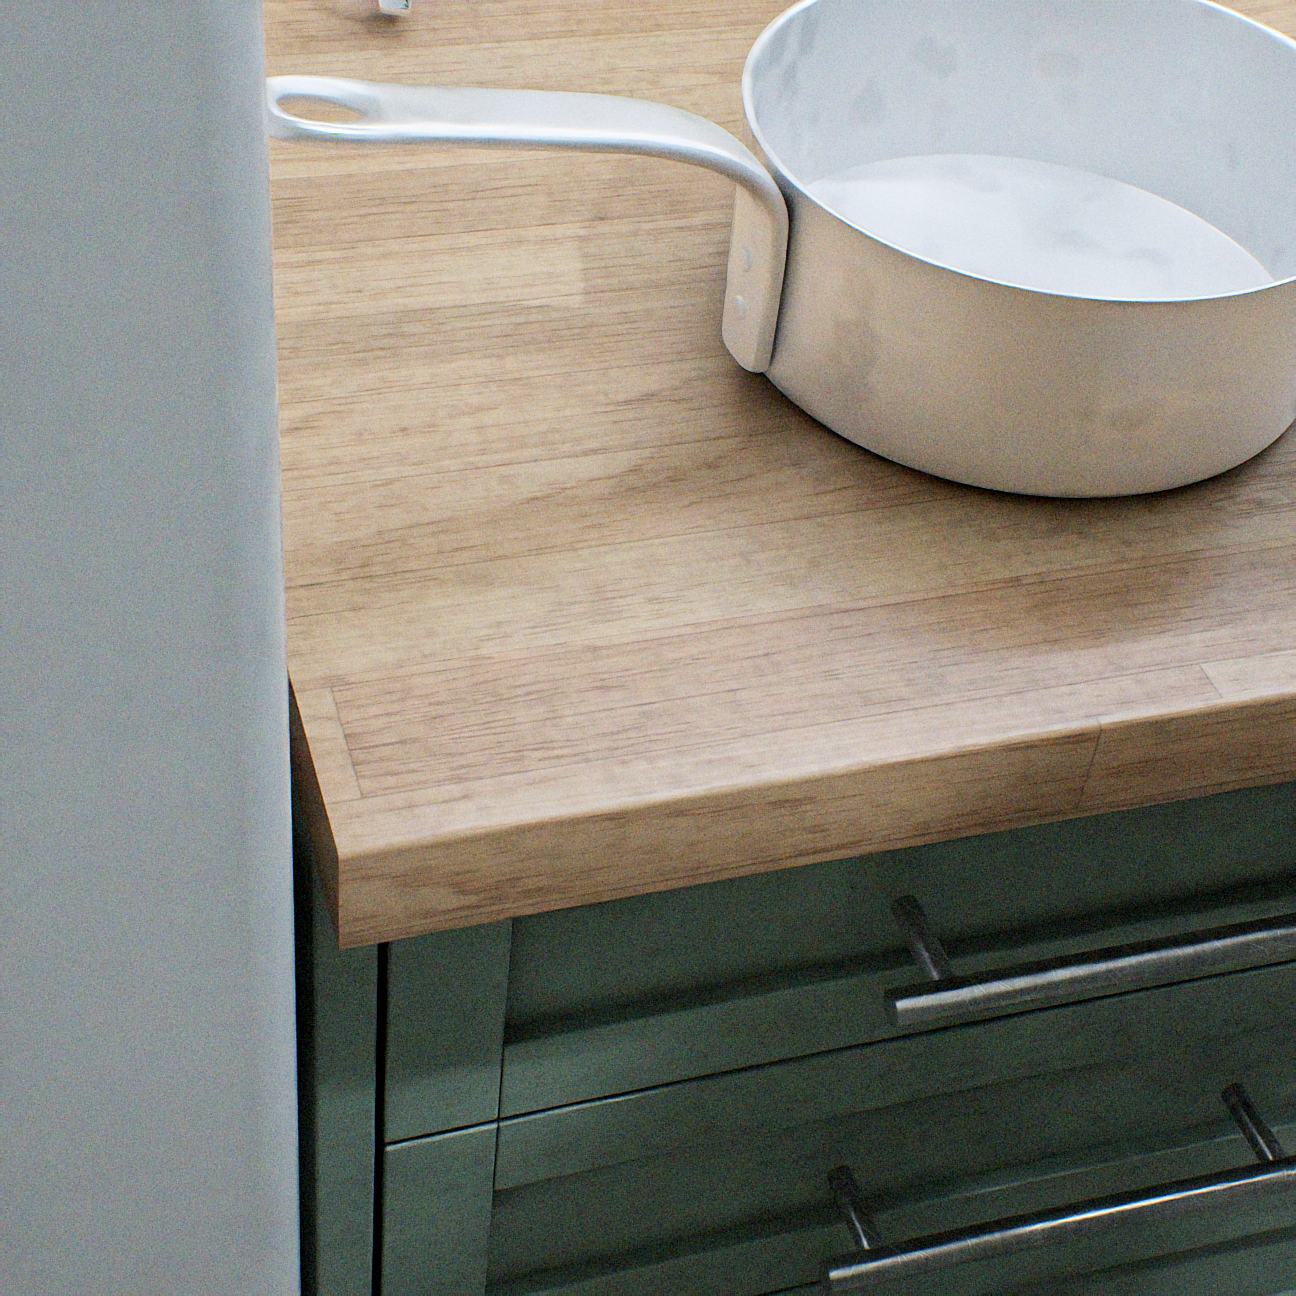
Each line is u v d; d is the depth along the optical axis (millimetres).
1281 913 793
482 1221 772
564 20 893
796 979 740
